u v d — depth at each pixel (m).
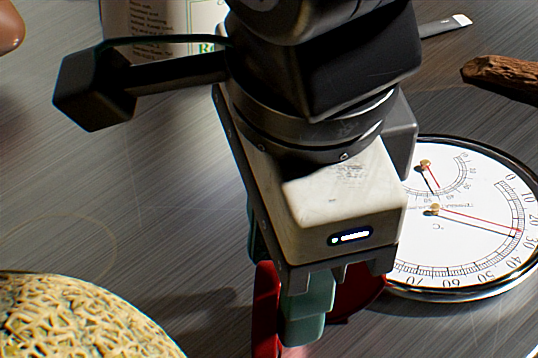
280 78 0.507
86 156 0.758
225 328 0.660
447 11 0.904
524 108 0.822
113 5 0.801
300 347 0.653
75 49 0.841
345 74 0.507
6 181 0.736
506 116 0.814
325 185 0.534
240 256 0.701
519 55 0.868
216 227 0.718
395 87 0.535
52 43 0.844
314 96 0.501
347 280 0.654
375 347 0.656
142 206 0.727
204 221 0.721
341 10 0.464
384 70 0.519
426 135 0.770
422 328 0.669
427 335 0.665
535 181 0.744
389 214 0.537
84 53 0.532
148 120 0.788
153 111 0.795
